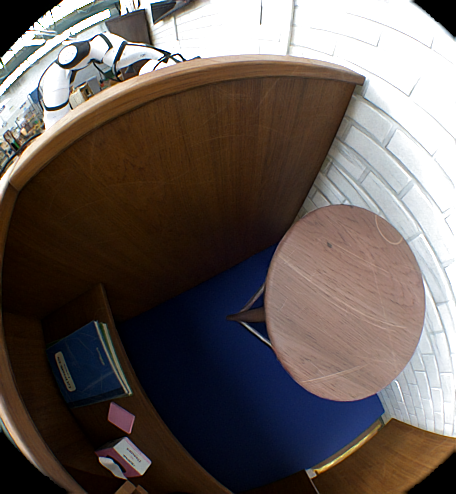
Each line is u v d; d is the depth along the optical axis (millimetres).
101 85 4858
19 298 227
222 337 844
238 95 213
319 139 399
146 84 129
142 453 216
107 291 489
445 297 249
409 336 180
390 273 227
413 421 299
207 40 556
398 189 321
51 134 103
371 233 255
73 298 399
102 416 257
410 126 206
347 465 311
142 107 164
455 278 213
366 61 185
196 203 394
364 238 252
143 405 296
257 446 567
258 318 339
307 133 359
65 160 150
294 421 633
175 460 221
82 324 371
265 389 728
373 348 183
